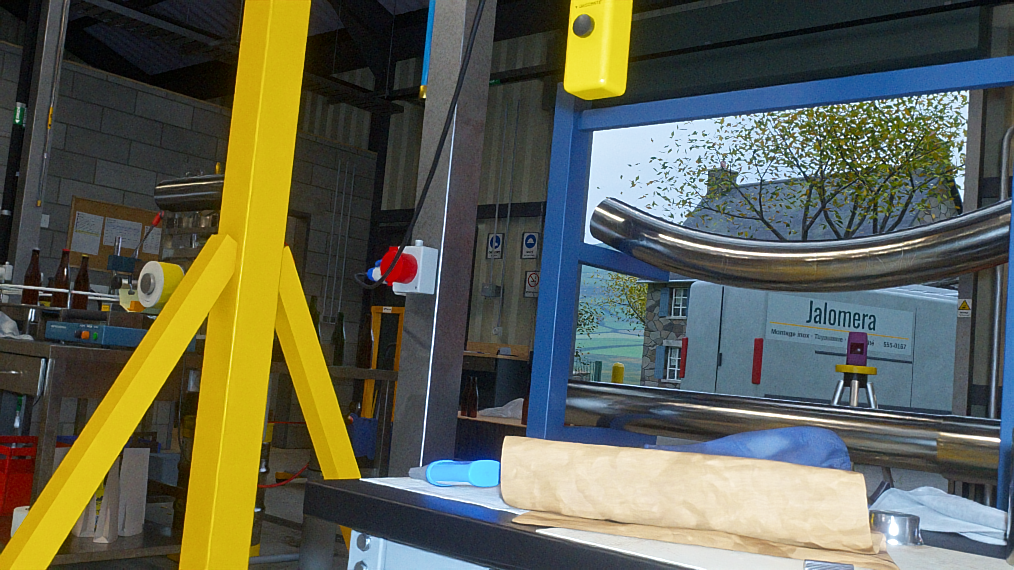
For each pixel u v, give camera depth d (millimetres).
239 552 1375
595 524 691
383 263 2071
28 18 4950
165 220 4432
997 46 5993
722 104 1762
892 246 1685
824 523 658
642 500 699
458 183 2138
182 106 7921
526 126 8440
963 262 1621
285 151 1423
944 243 1628
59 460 3473
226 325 1375
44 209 7098
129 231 7582
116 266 4535
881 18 5922
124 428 1259
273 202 1409
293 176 8760
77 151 7275
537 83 8469
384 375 4023
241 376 1373
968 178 5804
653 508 698
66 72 7204
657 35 7152
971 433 1469
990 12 6070
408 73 9532
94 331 3192
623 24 932
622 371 9132
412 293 2115
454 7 2170
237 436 1369
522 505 739
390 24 9698
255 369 1390
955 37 5757
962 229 1614
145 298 3397
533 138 8424
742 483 680
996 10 6023
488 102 8829
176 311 1314
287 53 1423
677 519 695
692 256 1940
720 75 6764
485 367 7731
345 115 10158
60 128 7177
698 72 6884
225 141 8227
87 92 7326
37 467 3011
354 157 9291
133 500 3454
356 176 9314
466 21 2149
